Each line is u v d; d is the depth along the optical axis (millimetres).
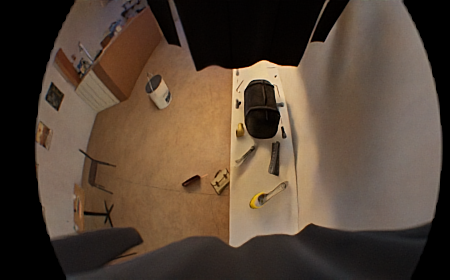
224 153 1495
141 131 1599
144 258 103
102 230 78
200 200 1320
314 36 235
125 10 1629
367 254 55
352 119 236
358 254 69
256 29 218
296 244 193
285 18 196
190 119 1645
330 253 118
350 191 237
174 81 1908
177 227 1207
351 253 81
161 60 2187
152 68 2116
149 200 1284
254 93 620
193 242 196
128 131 1607
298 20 192
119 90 1557
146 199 1284
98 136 1596
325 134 376
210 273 123
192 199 1320
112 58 1115
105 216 1095
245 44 254
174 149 1507
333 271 74
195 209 1286
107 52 936
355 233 103
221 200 1326
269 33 244
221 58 297
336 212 285
